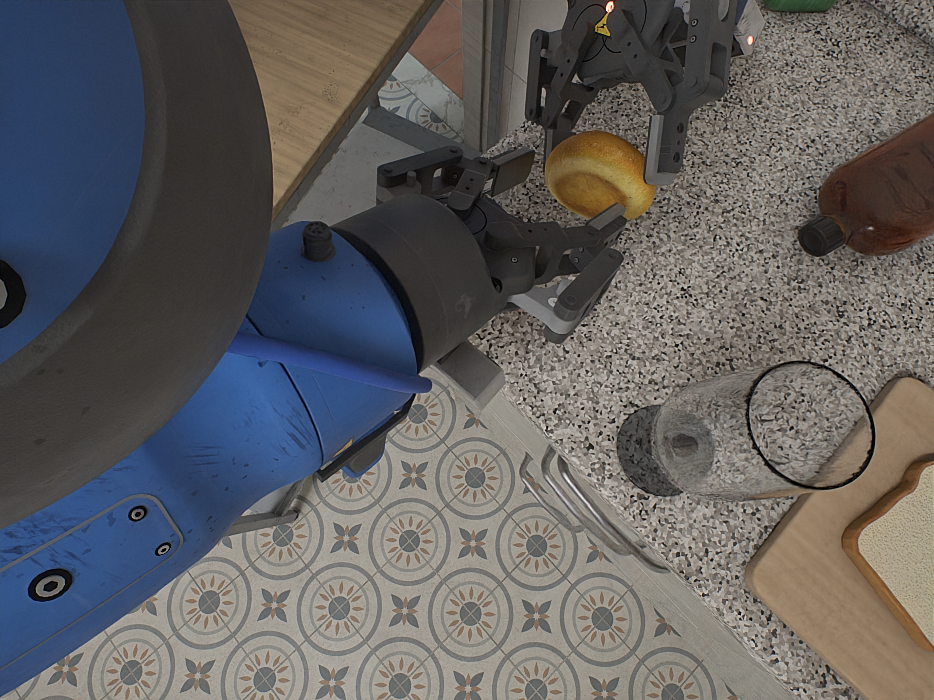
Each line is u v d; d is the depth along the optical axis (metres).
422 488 1.260
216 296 0.067
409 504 1.250
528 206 0.468
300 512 1.243
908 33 0.529
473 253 0.209
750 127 0.494
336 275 0.167
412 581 1.200
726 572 0.381
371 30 0.638
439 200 0.259
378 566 1.209
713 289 0.445
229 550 1.218
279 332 0.152
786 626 0.370
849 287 0.446
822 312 0.440
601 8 0.299
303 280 0.162
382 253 0.187
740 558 0.383
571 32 0.320
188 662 1.150
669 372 0.424
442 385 1.334
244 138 0.068
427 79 1.614
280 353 0.142
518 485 1.263
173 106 0.051
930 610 0.347
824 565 0.367
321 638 1.165
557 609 1.184
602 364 0.426
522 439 0.834
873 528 0.362
